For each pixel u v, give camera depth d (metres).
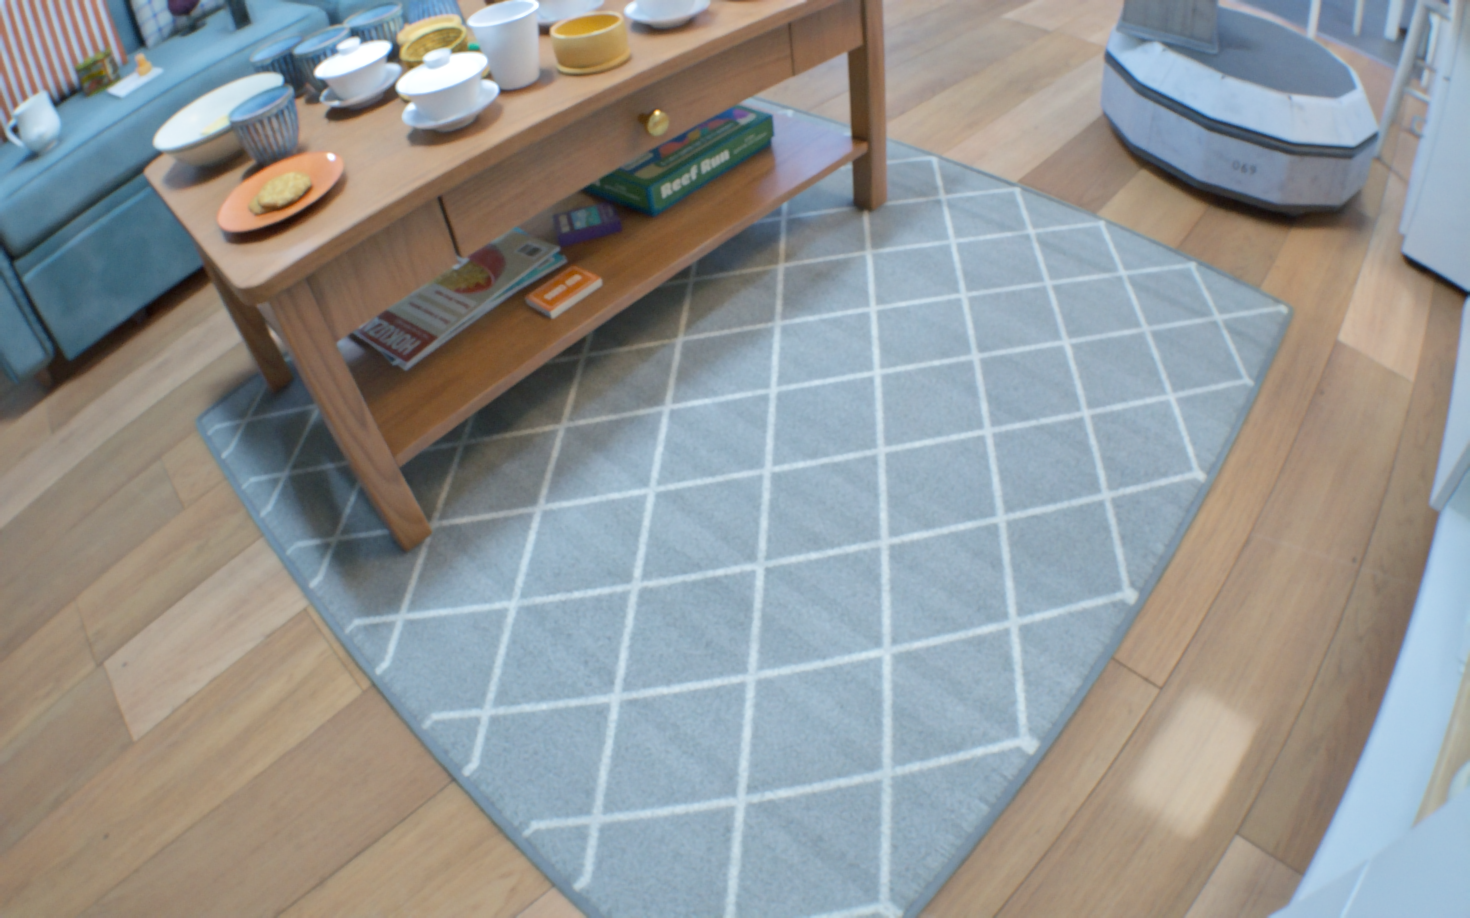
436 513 1.068
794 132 1.385
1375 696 0.717
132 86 1.343
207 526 1.098
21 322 1.260
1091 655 0.829
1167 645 0.824
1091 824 0.704
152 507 1.137
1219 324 1.154
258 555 1.052
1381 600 0.797
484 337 1.089
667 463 1.085
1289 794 0.671
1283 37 1.389
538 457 1.117
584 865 0.736
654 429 1.129
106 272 1.362
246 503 1.114
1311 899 0.434
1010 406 1.088
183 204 0.871
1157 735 0.755
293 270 0.729
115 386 1.377
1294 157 1.209
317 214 0.781
